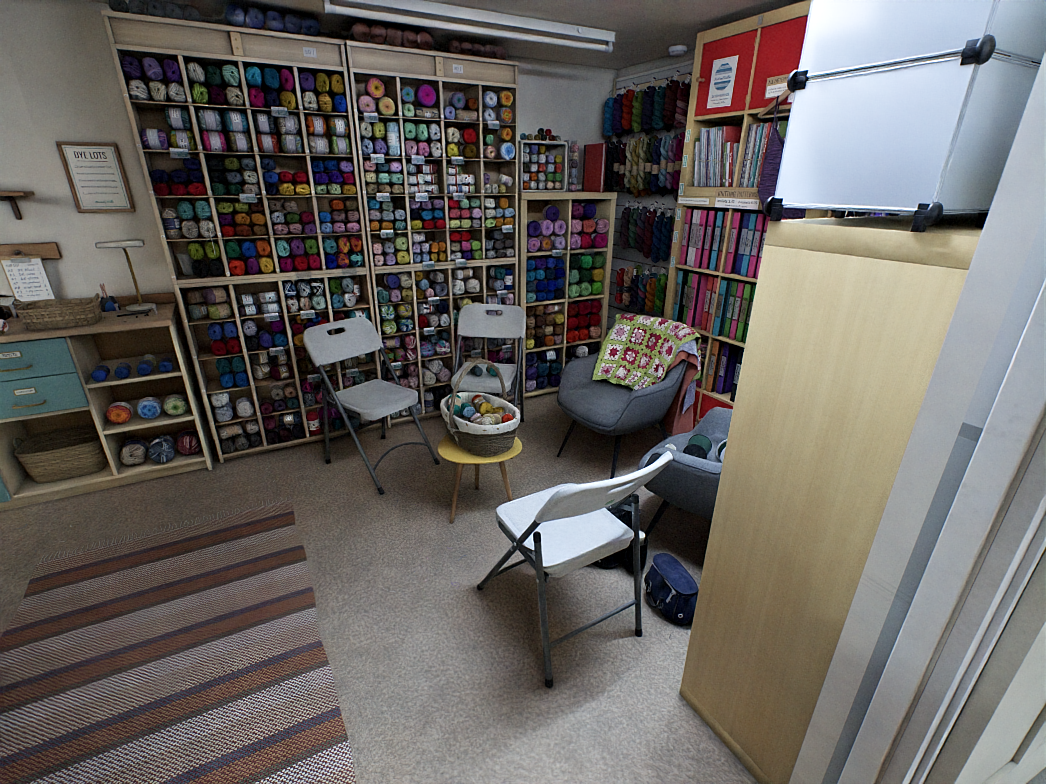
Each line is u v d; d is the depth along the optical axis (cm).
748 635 137.6
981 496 78.3
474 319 335.0
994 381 75.4
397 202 317.3
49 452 260.5
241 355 295.3
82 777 144.2
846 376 101.7
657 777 145.7
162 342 299.2
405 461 307.8
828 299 102.0
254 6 243.7
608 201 371.7
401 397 284.4
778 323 112.6
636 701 167.0
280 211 293.4
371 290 310.9
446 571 221.7
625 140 380.2
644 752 152.1
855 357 99.5
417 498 272.2
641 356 296.8
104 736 154.7
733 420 128.6
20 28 231.7
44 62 238.9
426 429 347.4
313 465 302.7
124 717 160.2
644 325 296.9
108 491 276.1
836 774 112.4
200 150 248.4
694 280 299.0
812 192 100.7
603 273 389.2
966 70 77.2
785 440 116.6
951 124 79.9
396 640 188.4
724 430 234.8
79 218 263.9
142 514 257.5
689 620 194.4
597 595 209.5
